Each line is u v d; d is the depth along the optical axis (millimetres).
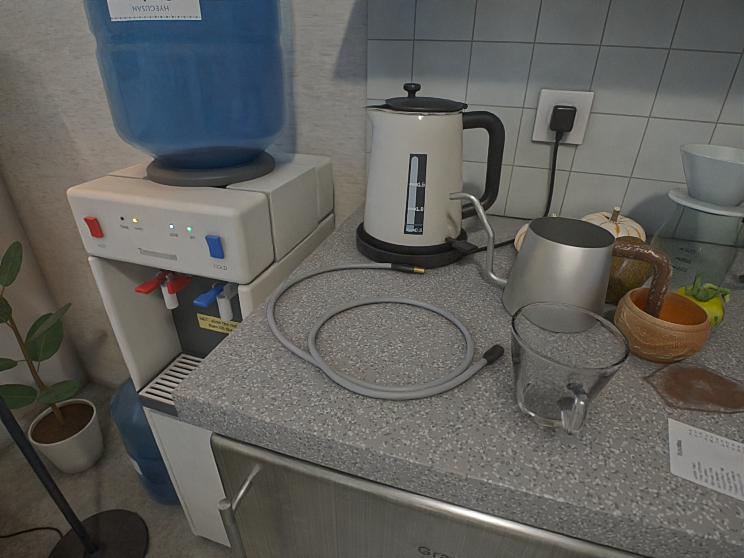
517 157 733
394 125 532
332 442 335
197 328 830
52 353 1178
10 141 1119
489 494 307
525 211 774
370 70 738
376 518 370
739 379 398
